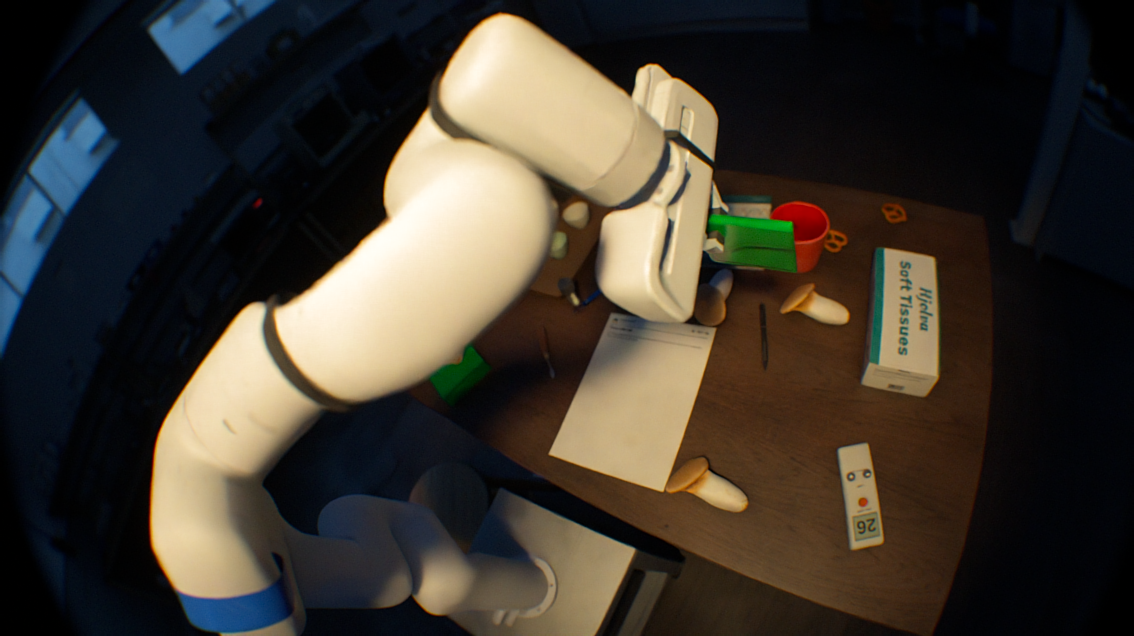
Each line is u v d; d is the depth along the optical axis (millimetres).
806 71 2369
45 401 1166
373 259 157
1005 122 1476
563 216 989
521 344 874
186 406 181
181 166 1876
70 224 1234
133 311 1795
